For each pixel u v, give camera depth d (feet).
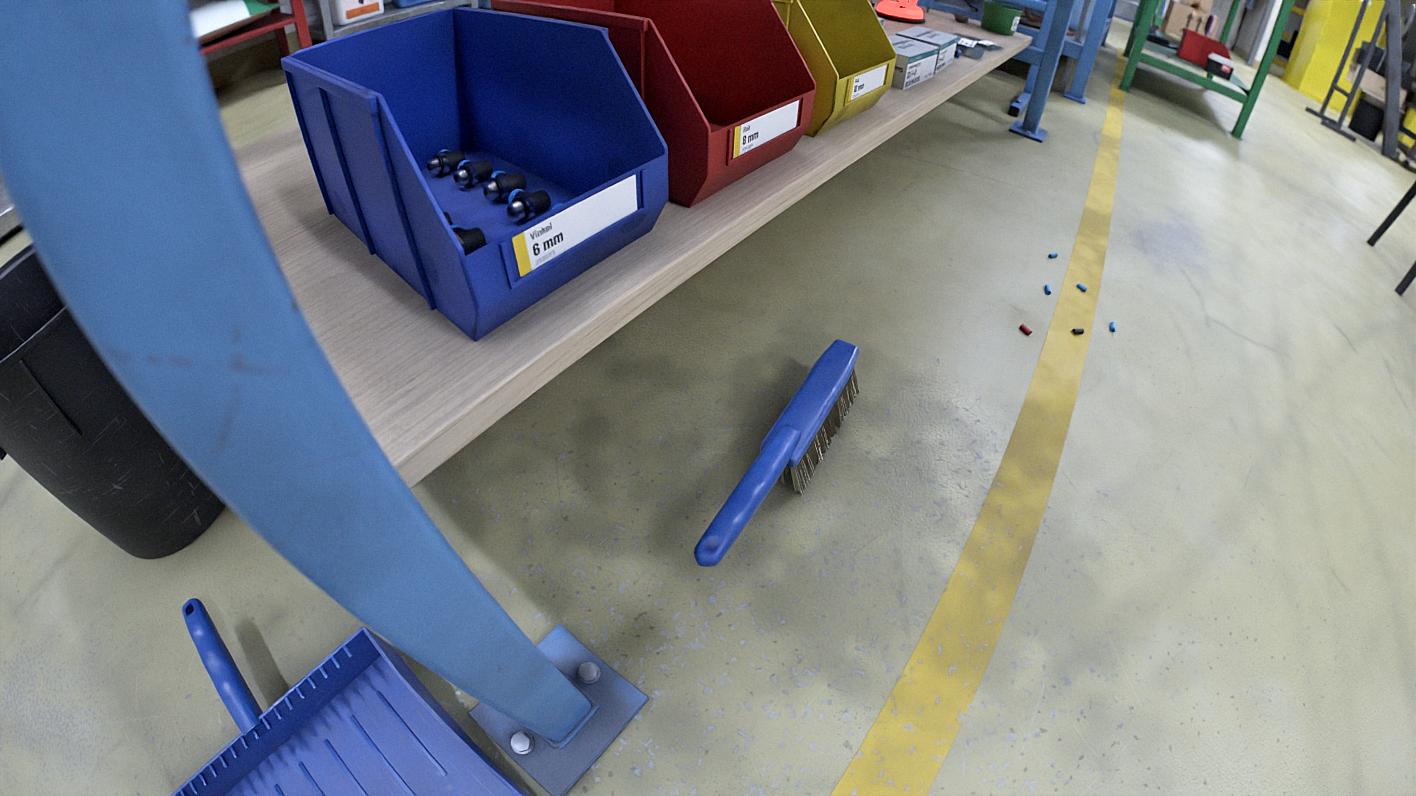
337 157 0.894
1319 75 13.565
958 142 3.951
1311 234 3.726
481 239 1.058
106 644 0.765
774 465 1.423
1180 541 1.496
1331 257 3.423
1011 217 3.104
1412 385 2.188
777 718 1.106
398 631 0.460
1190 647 1.206
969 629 1.297
